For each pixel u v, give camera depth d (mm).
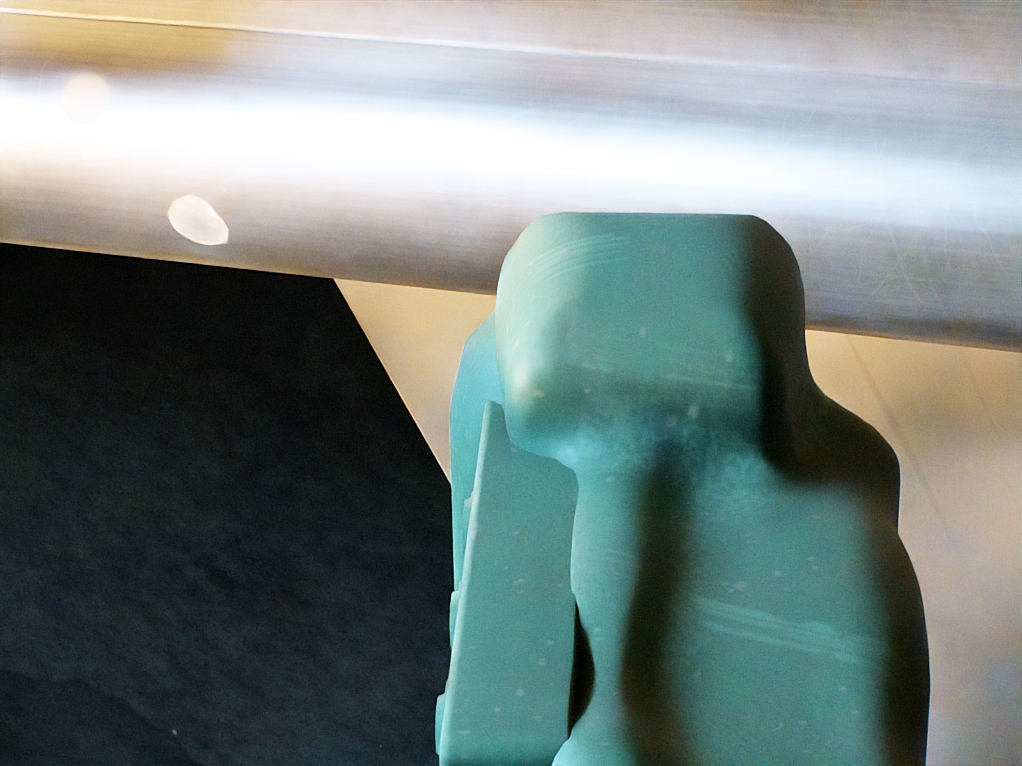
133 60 431
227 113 422
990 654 556
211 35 431
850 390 531
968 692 564
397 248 418
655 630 131
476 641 129
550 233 148
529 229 150
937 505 539
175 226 432
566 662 127
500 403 147
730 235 147
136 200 430
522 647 128
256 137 420
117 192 431
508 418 144
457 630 130
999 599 547
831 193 387
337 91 417
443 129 409
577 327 142
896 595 135
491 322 151
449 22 417
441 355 563
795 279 148
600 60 409
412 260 419
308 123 417
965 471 532
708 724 127
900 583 136
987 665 558
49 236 445
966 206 380
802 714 127
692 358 141
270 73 422
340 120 415
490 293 426
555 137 403
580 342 141
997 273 381
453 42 419
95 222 438
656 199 397
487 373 148
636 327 142
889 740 126
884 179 385
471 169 407
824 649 131
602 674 127
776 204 390
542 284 145
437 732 129
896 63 394
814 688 129
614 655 128
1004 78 389
